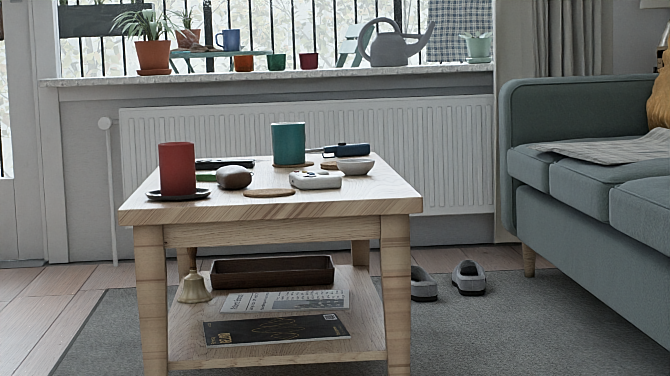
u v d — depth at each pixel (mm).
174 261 4190
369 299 2732
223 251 4288
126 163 4073
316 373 2655
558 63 3920
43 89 4170
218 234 2227
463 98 4114
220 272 3086
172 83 4193
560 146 3121
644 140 3184
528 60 3911
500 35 3956
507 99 3529
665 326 2218
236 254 4312
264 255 4270
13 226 4244
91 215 4247
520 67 3939
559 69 3919
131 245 4267
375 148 4116
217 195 2335
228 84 4204
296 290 2864
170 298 3528
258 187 2447
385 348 2284
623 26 4201
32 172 4228
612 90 3521
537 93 3511
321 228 2237
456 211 4156
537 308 3223
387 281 2239
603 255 2613
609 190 2498
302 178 2371
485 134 4132
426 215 4152
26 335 3151
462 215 4323
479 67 4057
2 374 2770
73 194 4235
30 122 4208
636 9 4197
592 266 2707
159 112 4060
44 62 4160
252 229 2229
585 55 3943
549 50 3958
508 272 3740
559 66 3918
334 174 2647
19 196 4234
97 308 3425
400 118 4104
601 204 2517
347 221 2238
